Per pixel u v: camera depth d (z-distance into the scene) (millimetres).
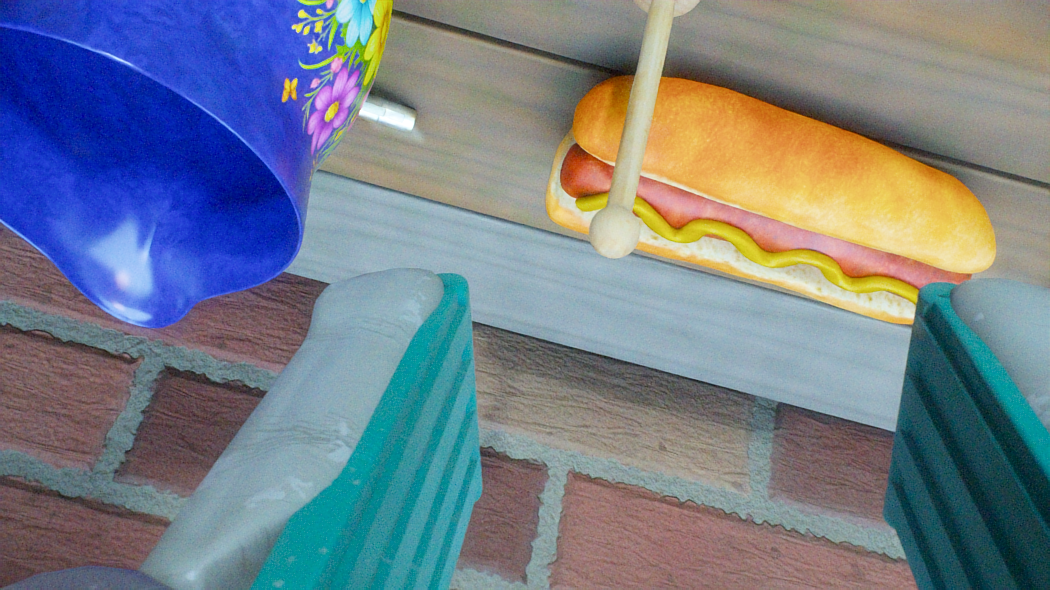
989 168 338
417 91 361
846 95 316
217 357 512
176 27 192
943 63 296
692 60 317
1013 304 74
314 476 59
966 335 73
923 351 78
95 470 477
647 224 314
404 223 448
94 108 273
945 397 73
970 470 70
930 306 79
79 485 472
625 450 522
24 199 250
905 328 436
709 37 307
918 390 80
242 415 500
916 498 80
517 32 323
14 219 249
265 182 271
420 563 72
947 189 314
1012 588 60
